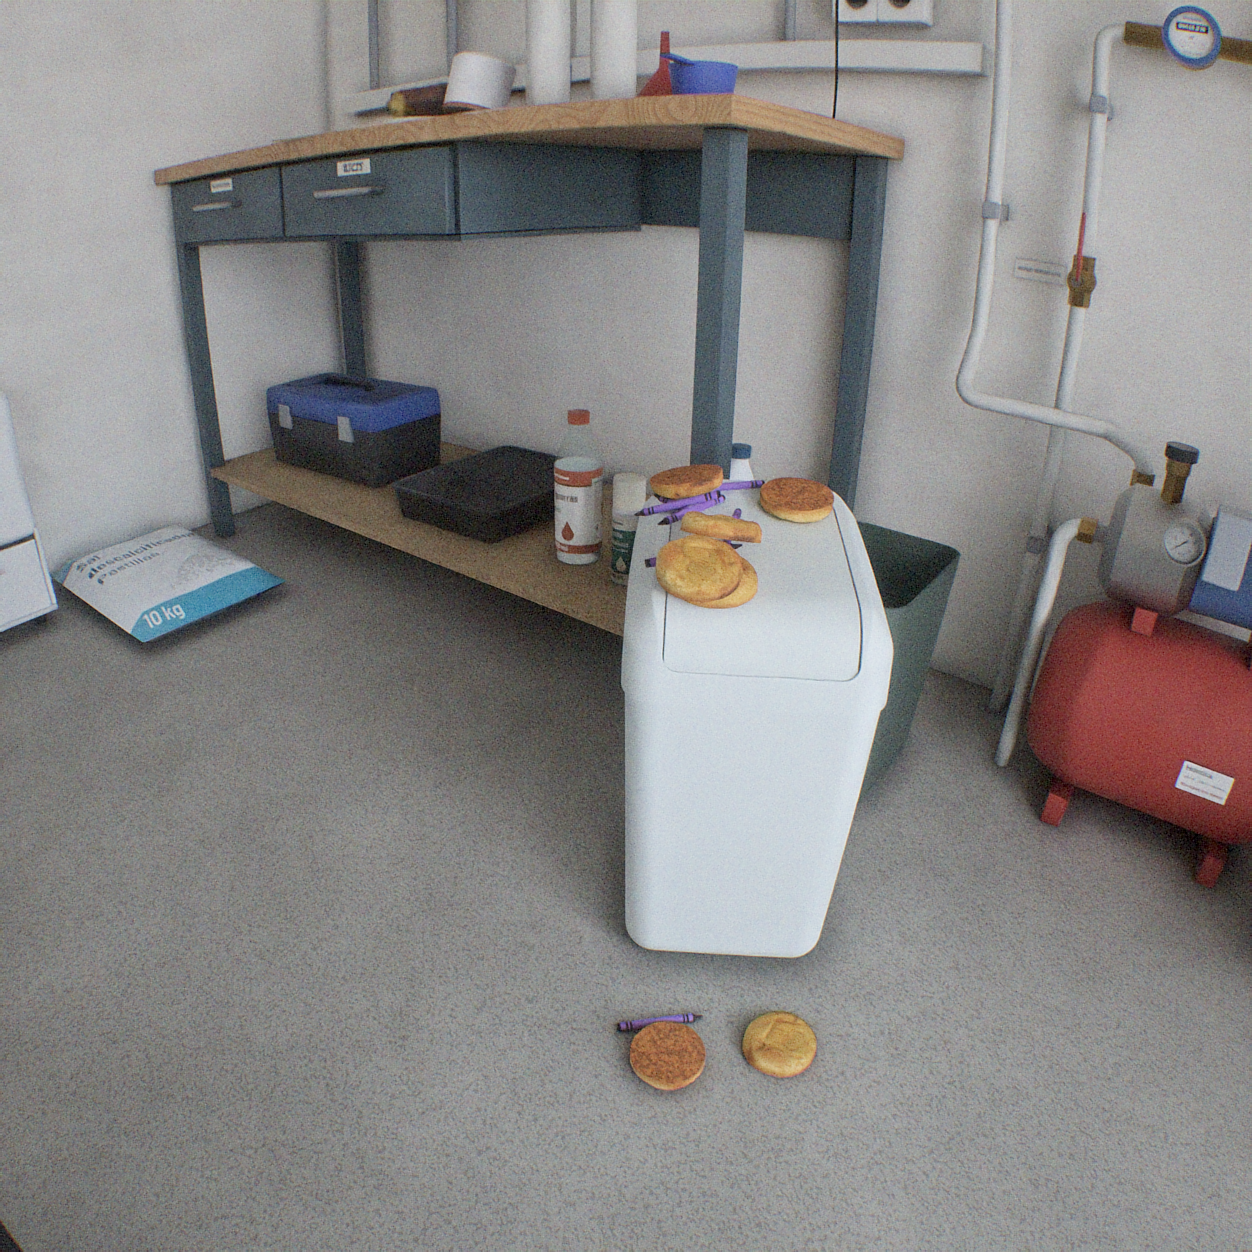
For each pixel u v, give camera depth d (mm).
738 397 1581
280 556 1952
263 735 1323
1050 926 960
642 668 757
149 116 1661
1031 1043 813
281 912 995
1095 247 1085
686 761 798
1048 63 1016
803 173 1287
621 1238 655
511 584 1398
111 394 1835
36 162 1504
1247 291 962
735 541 836
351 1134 739
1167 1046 782
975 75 1085
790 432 1538
